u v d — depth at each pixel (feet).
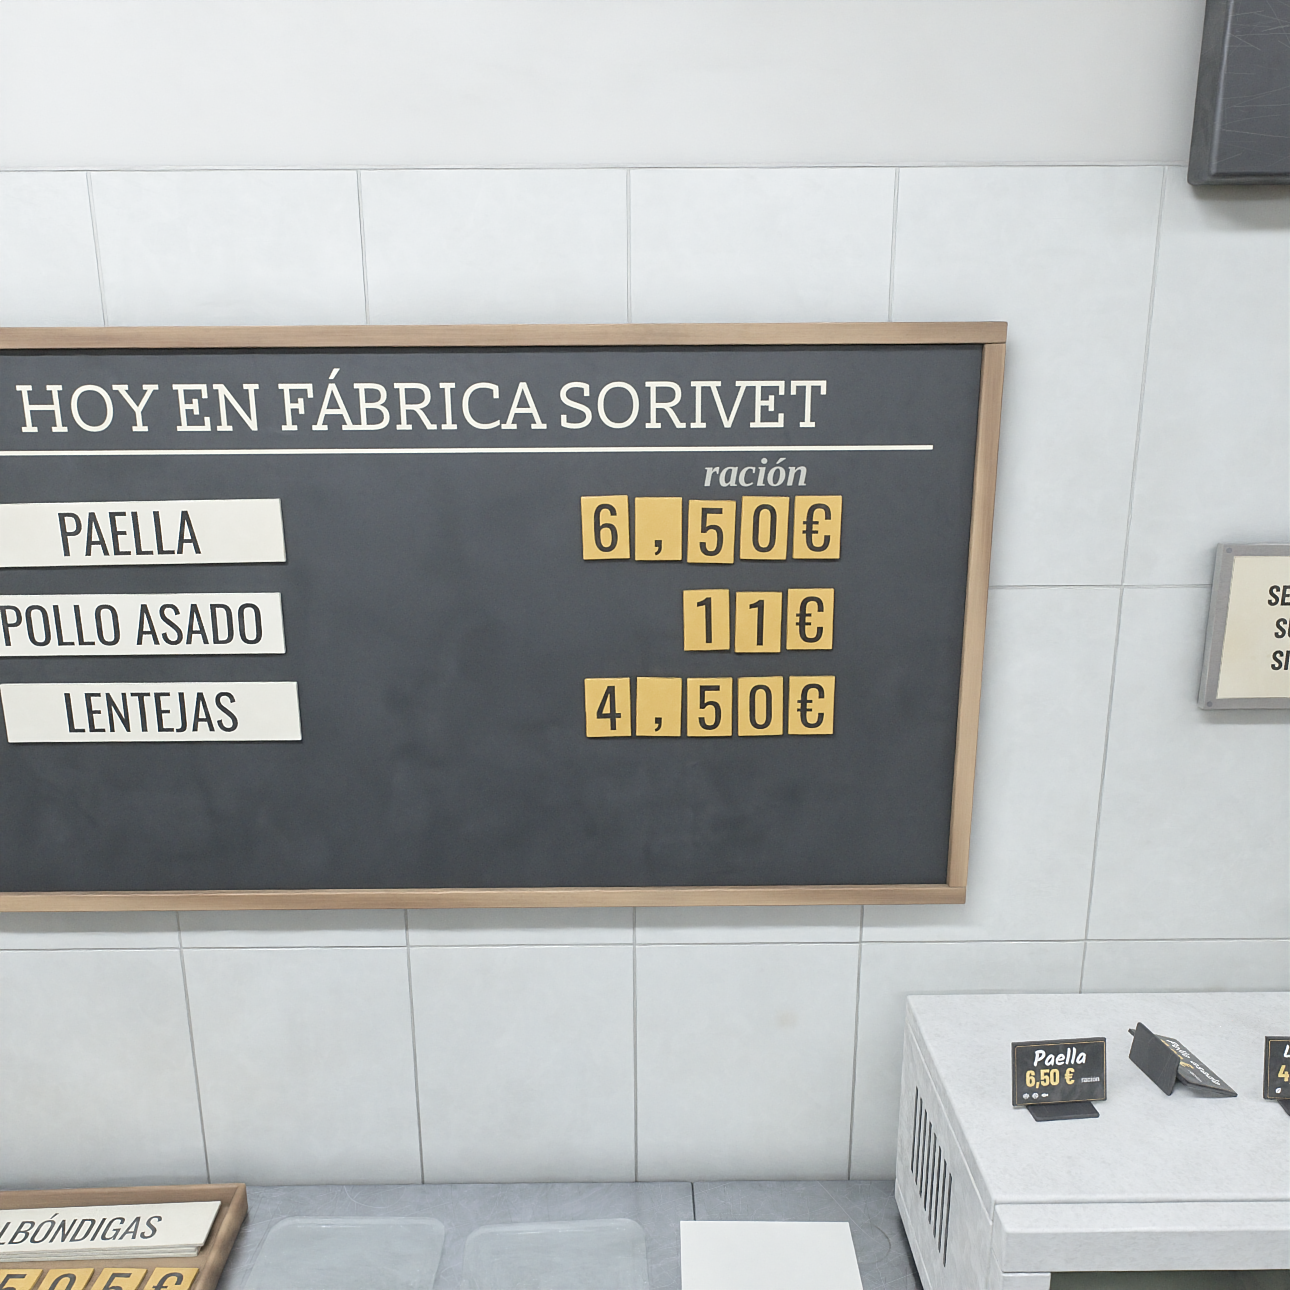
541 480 3.581
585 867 3.917
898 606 3.692
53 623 3.671
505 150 3.419
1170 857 3.994
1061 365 3.566
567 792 3.847
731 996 4.120
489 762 3.818
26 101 3.375
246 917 4.027
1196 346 3.554
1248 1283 3.628
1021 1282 2.919
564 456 3.562
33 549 3.610
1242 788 3.930
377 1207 4.157
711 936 4.059
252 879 3.920
